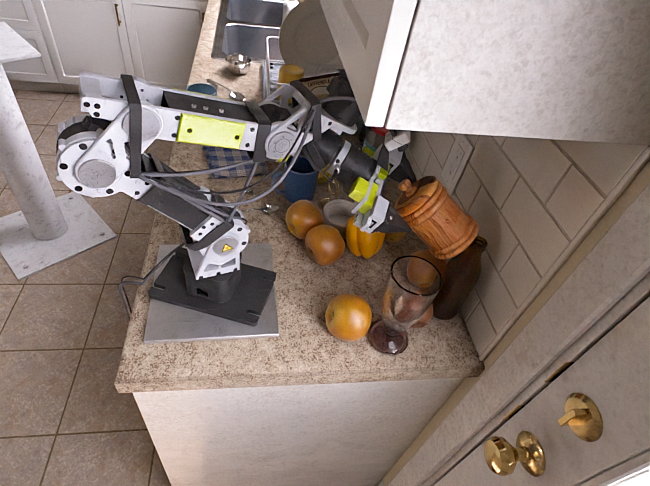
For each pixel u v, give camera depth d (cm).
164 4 257.1
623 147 47.5
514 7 33.0
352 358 73.2
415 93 37.4
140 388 67.1
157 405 76.6
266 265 84.7
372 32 37.2
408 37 34.3
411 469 104.5
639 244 44.5
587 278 51.3
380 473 125.4
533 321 60.9
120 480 133.8
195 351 70.3
